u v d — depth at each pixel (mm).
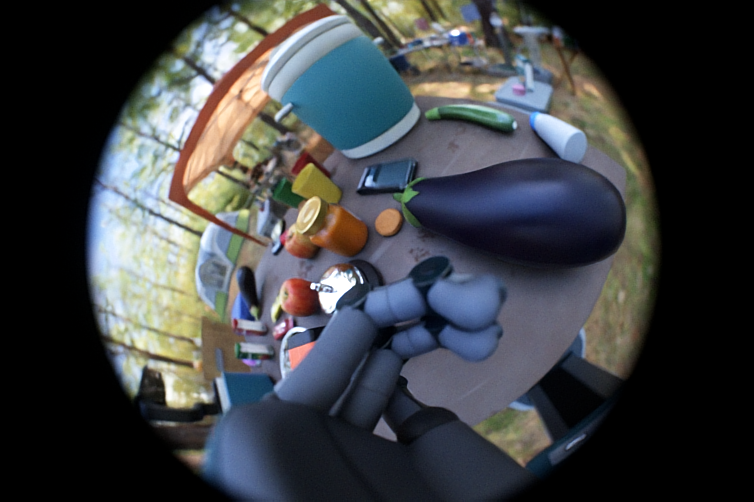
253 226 4901
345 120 268
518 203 85
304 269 374
